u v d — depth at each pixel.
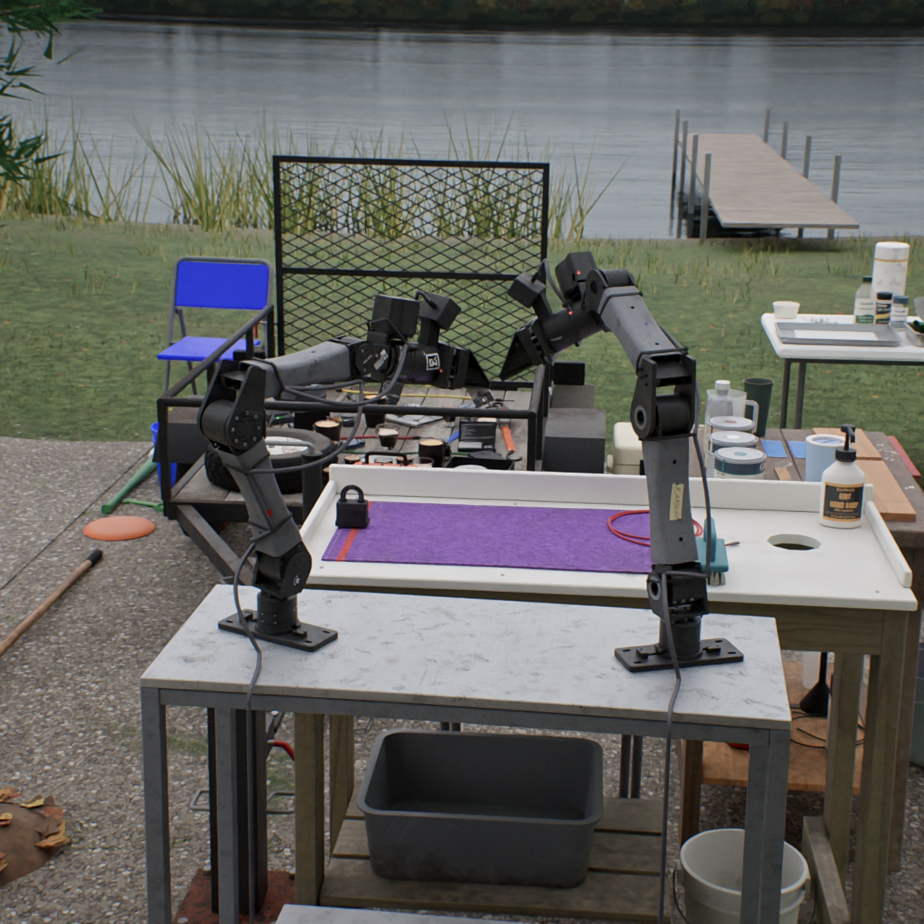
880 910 2.828
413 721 4.208
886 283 5.814
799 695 3.942
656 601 2.394
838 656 3.131
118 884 3.435
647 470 2.401
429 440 4.936
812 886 3.094
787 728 2.230
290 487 4.697
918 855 3.613
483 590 2.701
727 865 3.229
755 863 2.696
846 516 2.995
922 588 3.309
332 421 5.128
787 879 3.169
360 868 3.009
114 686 4.404
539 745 3.212
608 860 3.052
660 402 2.367
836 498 2.989
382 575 2.714
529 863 2.935
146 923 3.295
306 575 2.467
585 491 3.122
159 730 2.351
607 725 2.263
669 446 2.374
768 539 2.944
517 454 5.181
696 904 3.068
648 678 2.352
